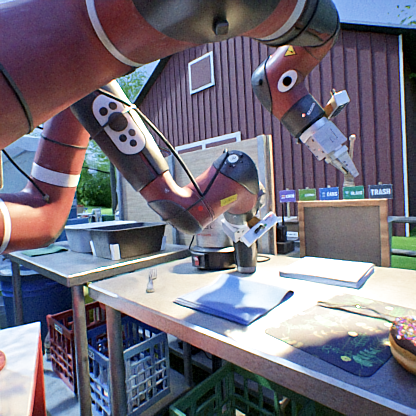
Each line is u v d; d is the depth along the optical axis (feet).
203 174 1.711
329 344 1.345
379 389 1.028
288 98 1.910
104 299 2.386
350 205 3.205
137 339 4.744
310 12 1.109
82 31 0.953
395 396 0.989
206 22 0.783
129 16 0.853
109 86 1.480
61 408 4.013
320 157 2.034
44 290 5.935
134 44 0.937
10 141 0.835
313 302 1.886
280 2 0.897
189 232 1.653
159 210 1.593
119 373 2.581
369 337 1.388
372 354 1.243
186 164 4.841
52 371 4.927
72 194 2.250
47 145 2.026
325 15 1.278
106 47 0.985
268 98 1.973
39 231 2.040
